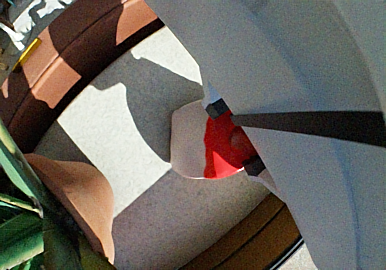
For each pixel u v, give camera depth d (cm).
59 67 11.6
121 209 17.1
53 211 7.0
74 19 10.5
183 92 17.6
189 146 13.9
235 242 17.4
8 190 6.3
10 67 73.7
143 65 16.5
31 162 6.2
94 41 13.0
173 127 16.4
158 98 17.1
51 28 9.9
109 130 16.3
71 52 11.4
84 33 11.1
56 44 10.5
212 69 5.7
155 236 18.1
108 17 11.5
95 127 16.0
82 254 7.8
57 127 15.0
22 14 66.1
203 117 13.0
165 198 18.0
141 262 18.0
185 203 18.5
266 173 9.7
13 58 73.4
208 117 12.5
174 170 16.5
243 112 5.8
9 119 9.9
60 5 79.0
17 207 5.7
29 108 11.4
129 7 12.2
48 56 10.4
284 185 5.9
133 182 17.2
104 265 6.9
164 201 18.0
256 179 10.4
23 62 9.3
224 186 19.2
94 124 15.9
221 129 12.0
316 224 5.1
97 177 14.0
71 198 6.9
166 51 16.8
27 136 14.1
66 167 10.1
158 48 16.6
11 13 58.4
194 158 13.7
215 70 5.6
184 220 18.6
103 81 15.8
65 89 15.6
